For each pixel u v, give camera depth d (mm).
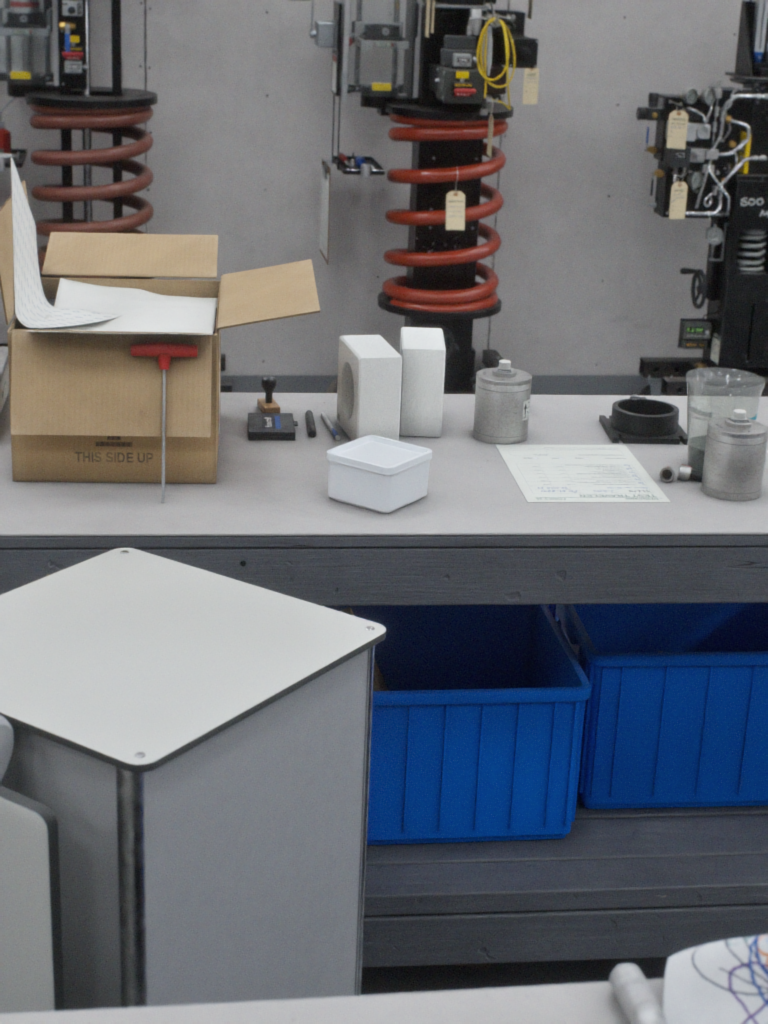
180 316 2623
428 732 2633
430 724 2629
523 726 2651
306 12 5646
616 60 5848
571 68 5835
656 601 2443
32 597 2099
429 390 2757
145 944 1795
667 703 2772
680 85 5909
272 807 1954
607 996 1367
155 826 1773
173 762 1774
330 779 2048
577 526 2412
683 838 2756
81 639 1987
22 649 1954
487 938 2605
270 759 1928
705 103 5580
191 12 5593
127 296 2768
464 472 2622
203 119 5717
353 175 5854
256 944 1991
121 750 1733
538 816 2710
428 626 2984
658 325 6199
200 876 1862
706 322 5875
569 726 2661
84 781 1777
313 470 2603
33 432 2422
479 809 2692
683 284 6159
